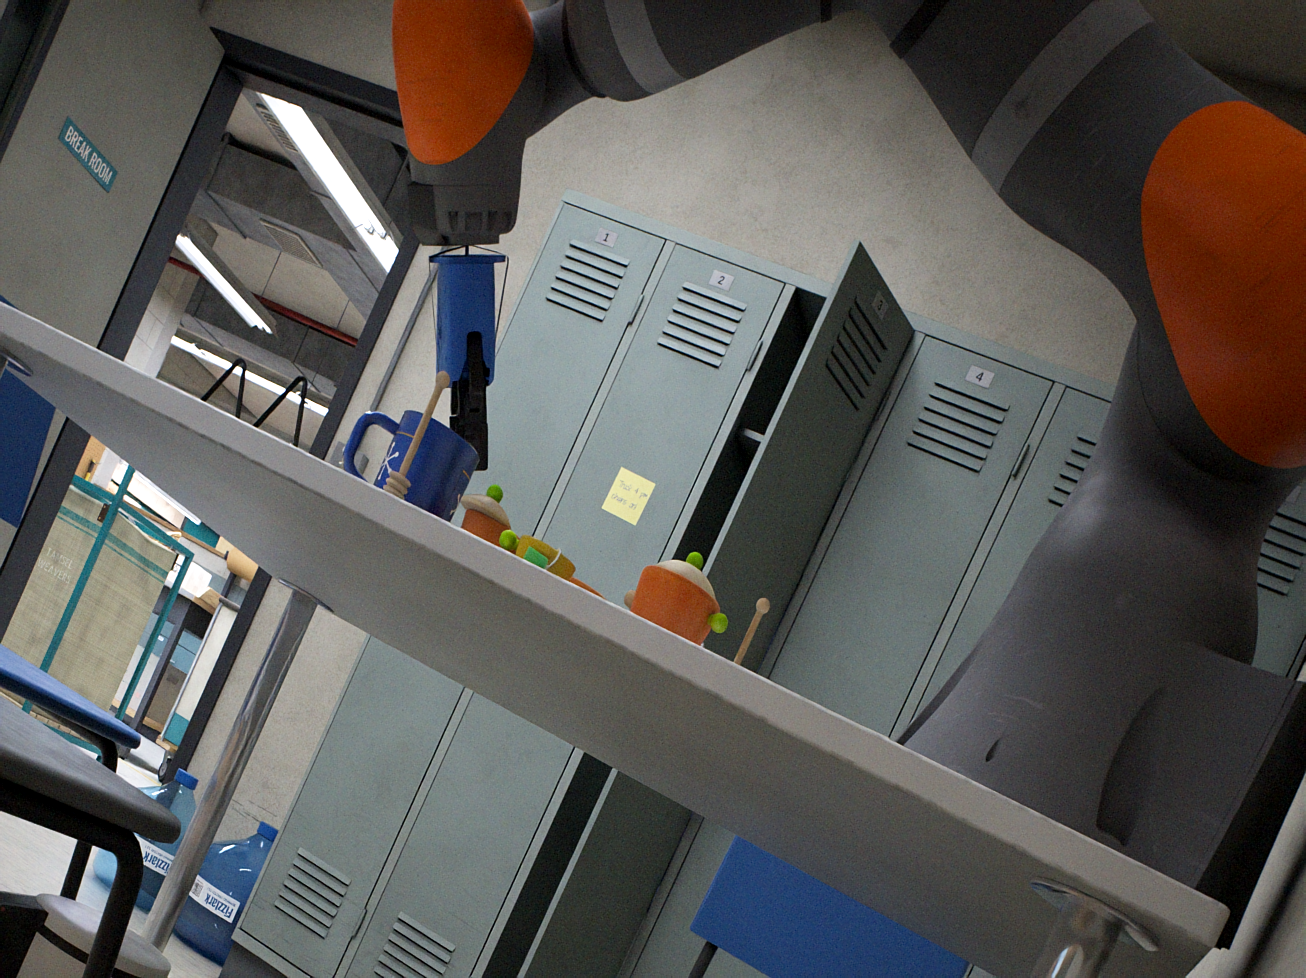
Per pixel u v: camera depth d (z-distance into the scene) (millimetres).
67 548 5595
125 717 7447
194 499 1640
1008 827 899
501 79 1239
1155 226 944
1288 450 957
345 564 1428
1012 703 952
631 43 1143
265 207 8959
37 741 1108
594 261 3175
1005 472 2783
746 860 2111
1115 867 873
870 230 3422
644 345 3105
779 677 2899
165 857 3622
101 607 5669
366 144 7573
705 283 3071
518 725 3101
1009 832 898
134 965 1556
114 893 1127
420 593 1320
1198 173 927
